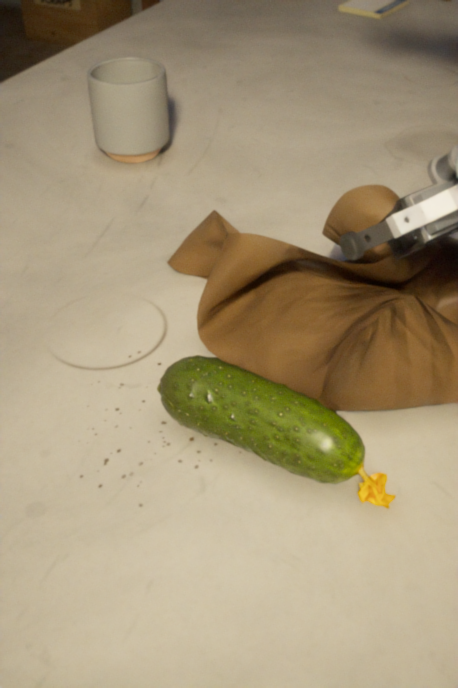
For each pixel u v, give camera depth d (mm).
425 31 1144
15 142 864
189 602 422
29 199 764
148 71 813
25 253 689
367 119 901
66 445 512
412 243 458
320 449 458
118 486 485
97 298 637
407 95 956
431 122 894
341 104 935
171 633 408
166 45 1103
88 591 427
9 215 741
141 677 389
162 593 426
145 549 449
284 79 998
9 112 928
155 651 400
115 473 493
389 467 494
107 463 500
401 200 387
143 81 757
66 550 448
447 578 431
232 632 408
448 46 1093
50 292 644
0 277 661
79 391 552
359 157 826
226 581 432
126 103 763
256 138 864
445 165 382
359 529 458
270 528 459
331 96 954
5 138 873
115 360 577
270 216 734
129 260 679
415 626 409
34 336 600
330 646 401
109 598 424
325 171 802
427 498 475
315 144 851
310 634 406
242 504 473
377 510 468
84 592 427
